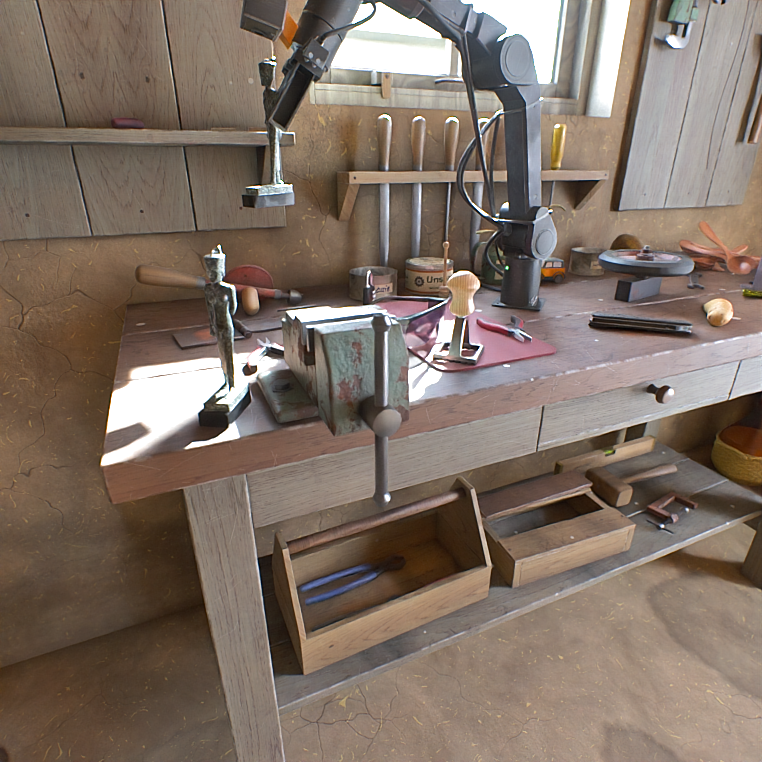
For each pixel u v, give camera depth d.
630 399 0.806
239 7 0.844
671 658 1.168
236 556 0.594
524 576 1.083
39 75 0.774
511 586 1.083
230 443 0.481
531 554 1.070
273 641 0.965
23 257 0.872
